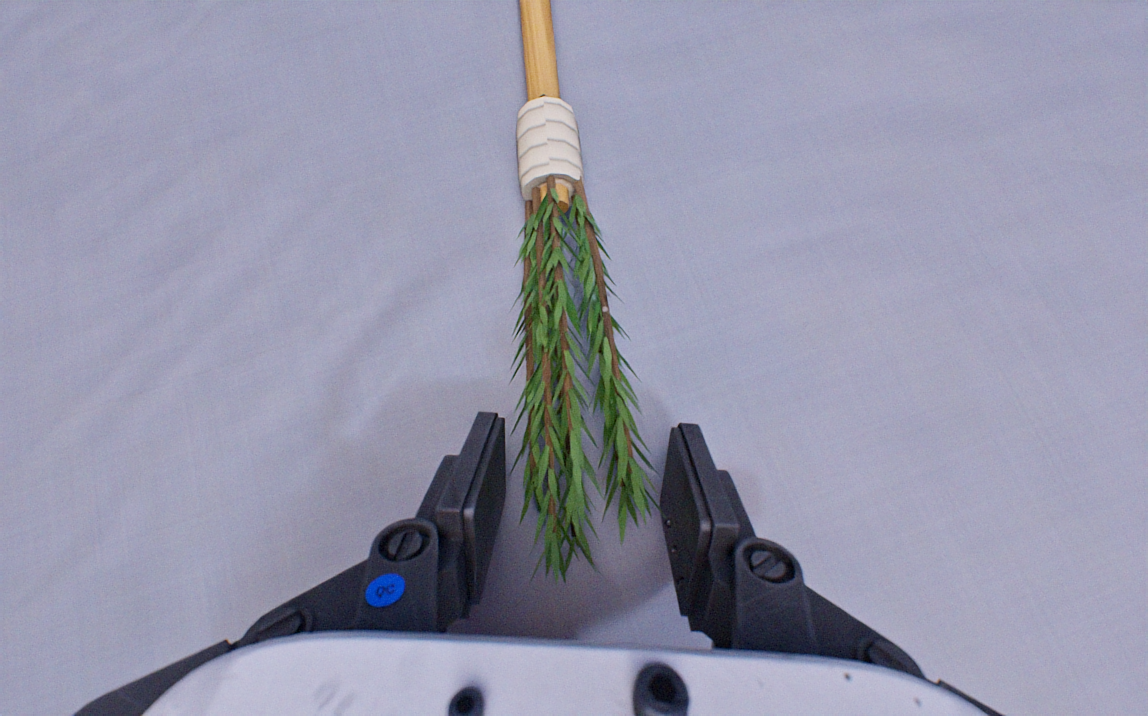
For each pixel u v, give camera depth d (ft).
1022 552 0.461
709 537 0.303
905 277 0.528
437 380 0.513
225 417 0.509
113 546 0.481
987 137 0.566
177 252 0.555
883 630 0.448
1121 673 0.436
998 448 0.484
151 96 0.606
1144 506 0.468
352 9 0.631
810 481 0.480
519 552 0.471
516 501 0.482
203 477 0.495
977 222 0.541
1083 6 0.607
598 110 0.587
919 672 0.239
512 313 0.529
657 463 0.488
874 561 0.462
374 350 0.522
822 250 0.538
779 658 0.179
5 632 0.464
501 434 0.399
